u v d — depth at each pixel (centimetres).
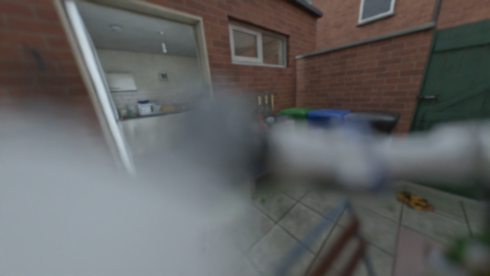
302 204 167.1
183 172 11.5
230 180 12.8
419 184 180.3
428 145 26.4
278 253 118.9
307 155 22.0
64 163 6.2
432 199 161.3
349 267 49.6
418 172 26.2
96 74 118.4
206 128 12.9
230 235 6.9
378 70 181.3
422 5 413.4
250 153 13.6
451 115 148.8
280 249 121.8
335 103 227.3
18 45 82.2
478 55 131.2
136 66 353.4
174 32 261.6
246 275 106.1
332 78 221.9
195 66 443.9
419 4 416.8
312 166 22.7
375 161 26.4
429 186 174.2
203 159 11.0
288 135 21.1
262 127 19.3
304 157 21.6
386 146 28.0
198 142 11.7
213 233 5.5
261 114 213.0
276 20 210.6
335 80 219.5
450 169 24.5
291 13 229.4
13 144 7.2
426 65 152.7
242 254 120.0
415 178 180.2
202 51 154.9
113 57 325.0
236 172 12.0
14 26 80.5
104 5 109.9
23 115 87.1
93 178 5.5
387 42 169.7
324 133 27.9
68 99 97.3
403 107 172.8
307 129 233.2
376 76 184.0
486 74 130.5
